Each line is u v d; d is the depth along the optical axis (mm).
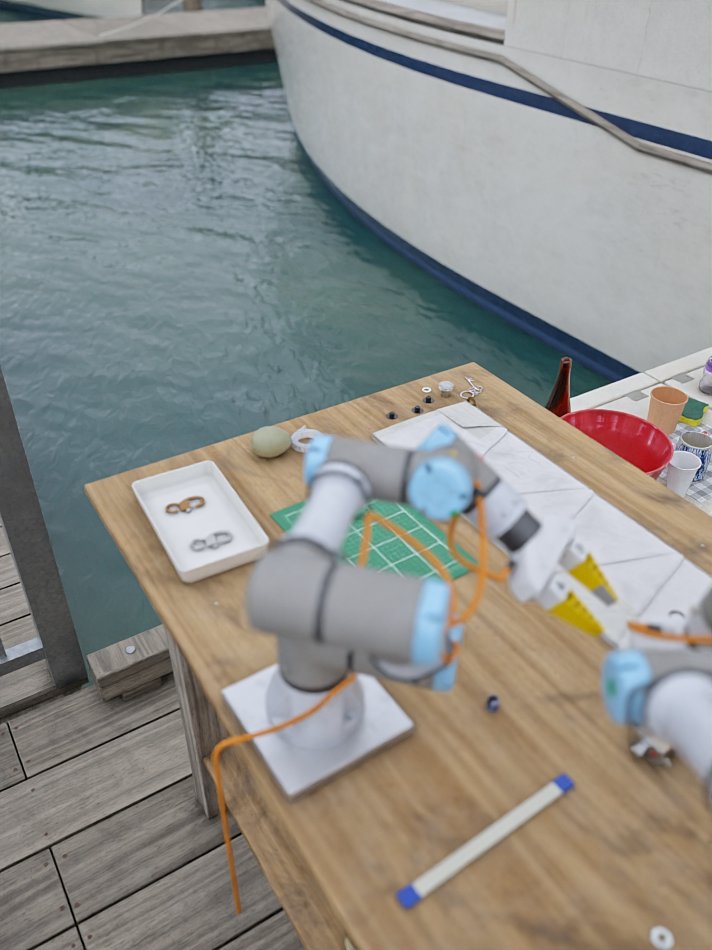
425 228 5124
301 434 1586
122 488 1456
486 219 4574
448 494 832
